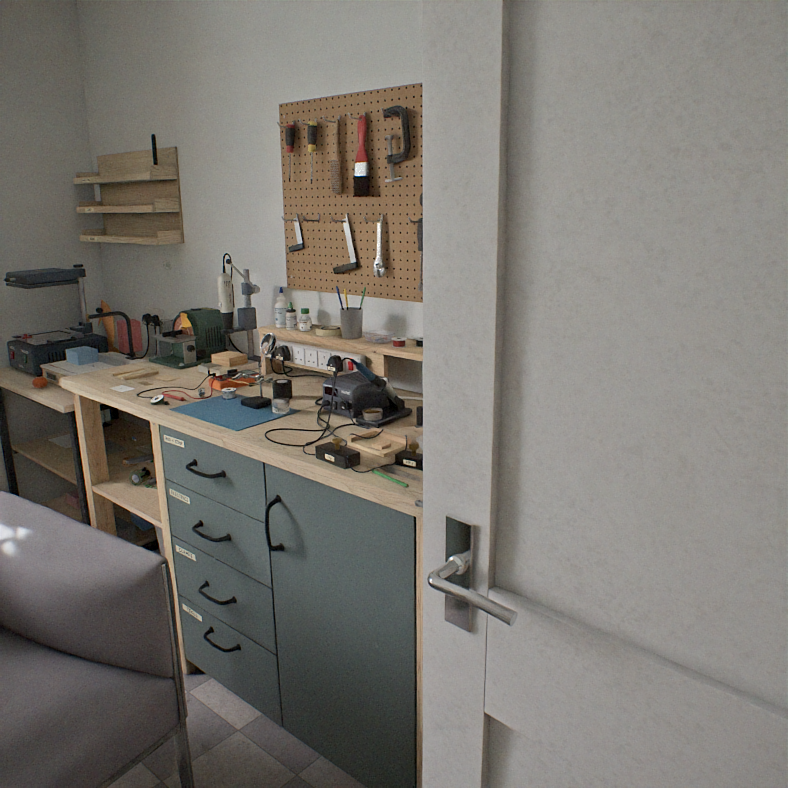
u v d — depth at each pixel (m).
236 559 1.849
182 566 2.057
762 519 0.607
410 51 1.833
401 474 1.441
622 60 0.613
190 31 2.413
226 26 2.285
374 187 1.983
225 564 1.894
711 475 0.632
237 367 2.314
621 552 0.714
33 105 2.815
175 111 2.563
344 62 1.988
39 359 2.694
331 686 1.687
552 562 0.778
